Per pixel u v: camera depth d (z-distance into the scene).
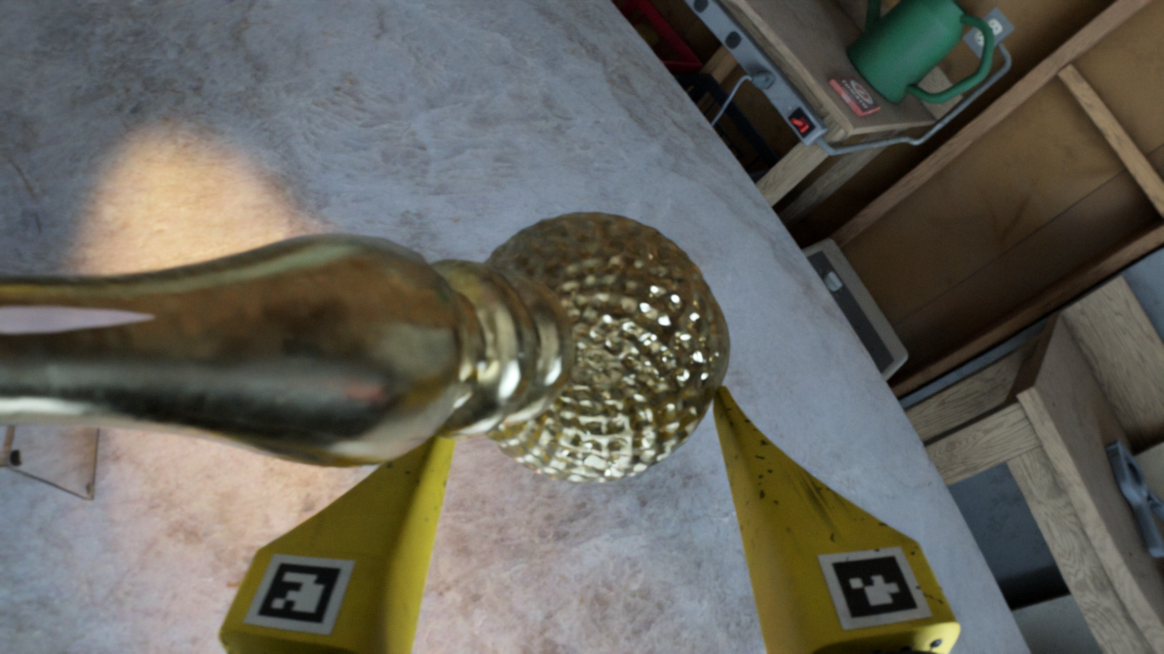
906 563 0.108
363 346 0.077
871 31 1.110
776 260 0.876
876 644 0.096
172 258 0.461
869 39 1.109
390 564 0.117
